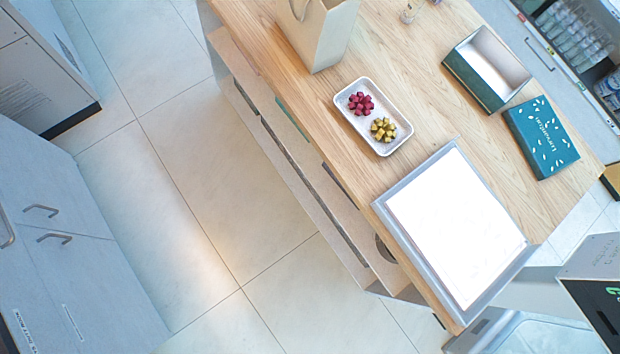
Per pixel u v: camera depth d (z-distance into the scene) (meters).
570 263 0.780
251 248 1.531
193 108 1.683
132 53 1.724
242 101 1.623
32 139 1.132
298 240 1.571
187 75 1.731
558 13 1.637
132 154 1.573
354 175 0.767
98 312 0.897
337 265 1.563
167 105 1.669
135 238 1.467
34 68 1.146
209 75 1.748
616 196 1.880
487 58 0.922
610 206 1.883
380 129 0.771
